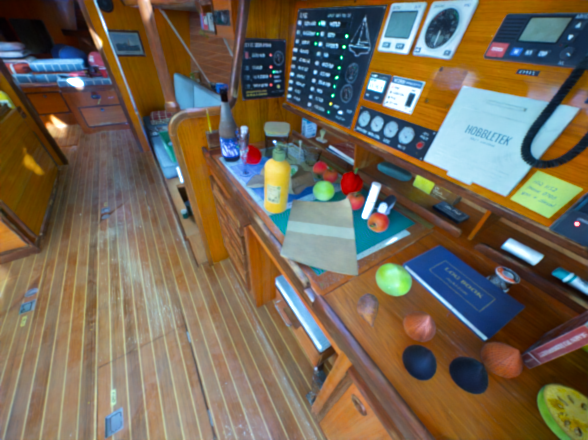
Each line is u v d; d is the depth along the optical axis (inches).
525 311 20.70
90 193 86.39
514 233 29.06
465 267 23.50
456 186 23.59
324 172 35.37
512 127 18.55
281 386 42.57
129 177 96.38
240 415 39.13
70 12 149.07
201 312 52.77
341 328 17.78
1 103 79.67
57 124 136.00
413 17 23.35
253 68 39.69
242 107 42.69
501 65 19.13
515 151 18.72
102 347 46.24
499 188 20.14
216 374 43.56
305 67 38.81
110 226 73.19
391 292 20.06
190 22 96.00
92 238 68.88
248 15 35.08
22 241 59.65
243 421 38.56
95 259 62.95
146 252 65.67
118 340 47.38
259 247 41.03
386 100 27.97
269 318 52.41
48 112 130.83
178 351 46.31
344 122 34.38
